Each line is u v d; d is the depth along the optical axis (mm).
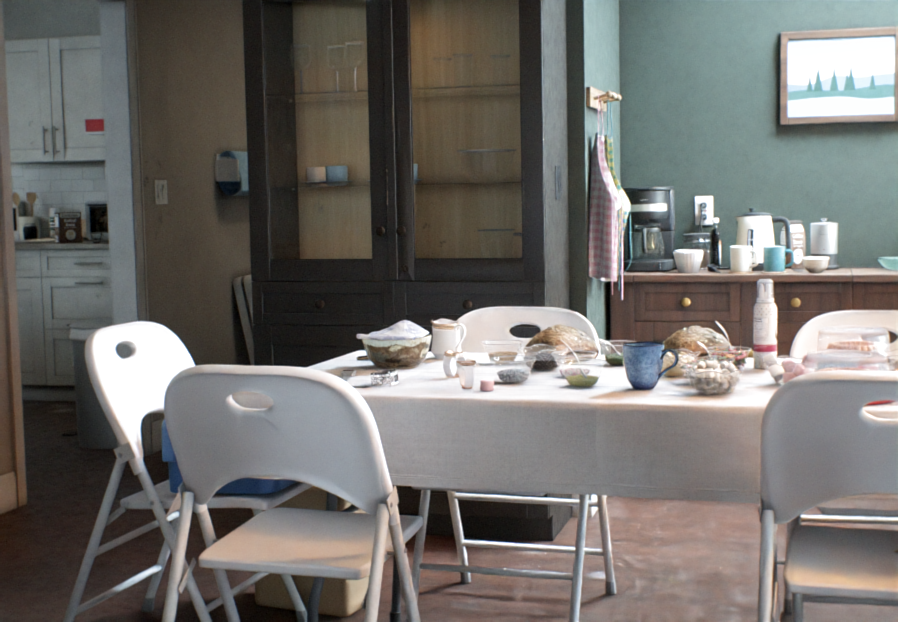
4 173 5004
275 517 3038
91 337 3331
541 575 3488
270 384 2576
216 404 2638
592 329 3681
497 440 2797
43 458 6063
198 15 6587
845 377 2355
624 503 4987
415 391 2920
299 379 2559
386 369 3292
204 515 2867
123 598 3922
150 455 6086
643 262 5164
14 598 3942
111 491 3268
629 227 5341
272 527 2975
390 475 2885
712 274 4976
